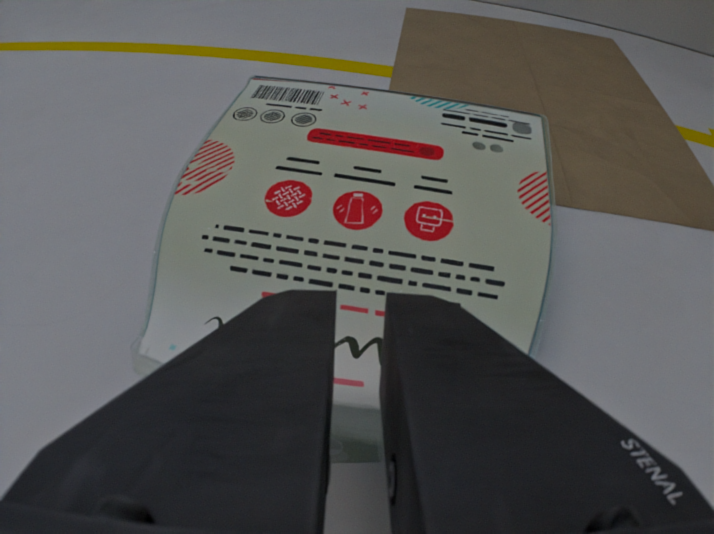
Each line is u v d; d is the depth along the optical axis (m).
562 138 0.282
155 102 0.298
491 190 0.168
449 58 0.356
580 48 0.397
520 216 0.160
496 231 0.157
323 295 0.102
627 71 0.370
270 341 0.081
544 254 0.152
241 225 0.161
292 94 0.207
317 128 0.190
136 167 0.248
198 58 0.347
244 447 0.055
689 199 0.247
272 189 0.167
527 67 0.354
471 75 0.336
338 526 0.132
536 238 0.155
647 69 0.380
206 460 0.052
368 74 0.330
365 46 0.367
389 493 0.078
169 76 0.325
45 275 0.193
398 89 0.314
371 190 0.167
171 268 0.160
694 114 0.327
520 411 0.064
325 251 0.156
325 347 0.079
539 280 0.149
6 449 0.139
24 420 0.147
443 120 0.196
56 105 0.299
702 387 0.165
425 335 0.086
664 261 0.212
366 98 0.205
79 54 0.362
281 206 0.163
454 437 0.058
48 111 0.294
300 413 0.062
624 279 0.203
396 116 0.197
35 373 0.160
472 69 0.344
